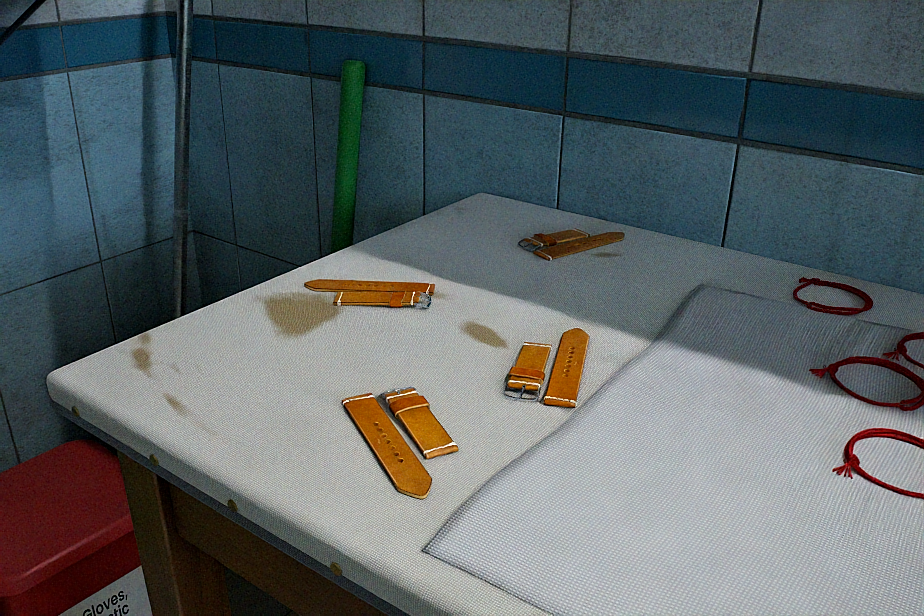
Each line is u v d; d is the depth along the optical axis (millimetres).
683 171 852
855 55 716
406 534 436
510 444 514
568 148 924
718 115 809
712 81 801
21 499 1133
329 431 524
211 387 572
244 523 482
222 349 623
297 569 540
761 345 641
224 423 531
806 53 740
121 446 548
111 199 1274
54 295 1236
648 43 826
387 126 1073
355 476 482
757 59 768
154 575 665
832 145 754
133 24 1224
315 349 626
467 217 917
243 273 1376
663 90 834
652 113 850
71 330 1276
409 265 784
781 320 683
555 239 842
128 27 1219
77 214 1233
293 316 678
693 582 405
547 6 878
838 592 398
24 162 1143
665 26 810
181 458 501
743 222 832
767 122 783
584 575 409
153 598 684
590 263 796
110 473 1194
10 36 1079
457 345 635
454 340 643
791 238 808
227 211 1343
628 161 885
